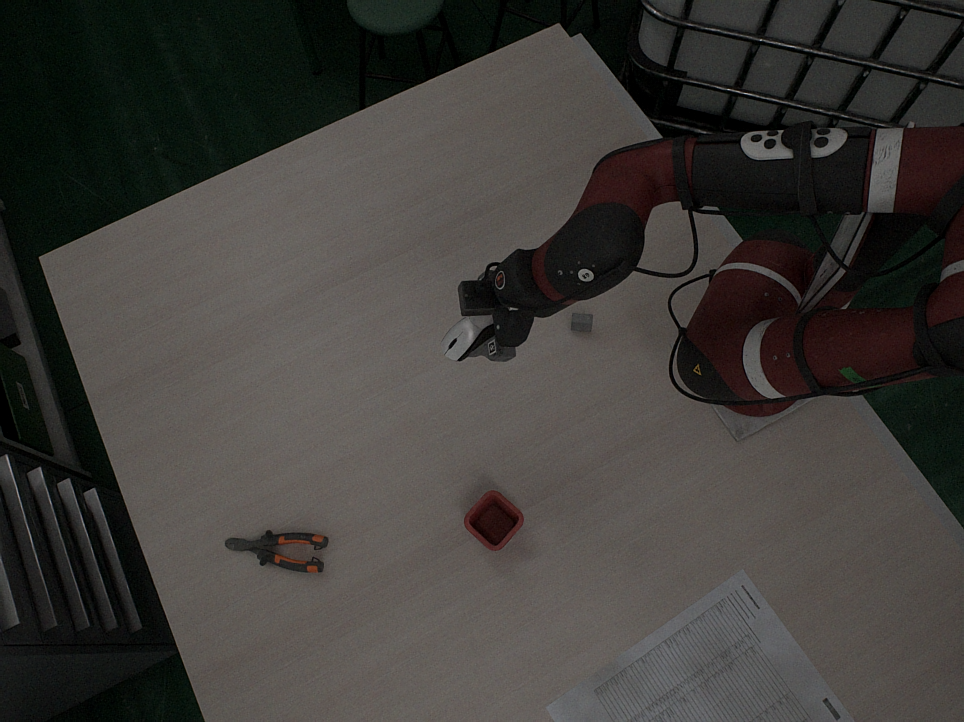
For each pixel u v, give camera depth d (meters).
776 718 1.179
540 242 1.506
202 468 1.360
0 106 2.716
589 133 1.599
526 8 2.795
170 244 1.534
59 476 1.825
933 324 0.692
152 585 2.045
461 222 1.529
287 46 2.768
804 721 1.176
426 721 1.196
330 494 1.335
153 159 2.602
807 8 1.922
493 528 1.298
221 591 1.280
